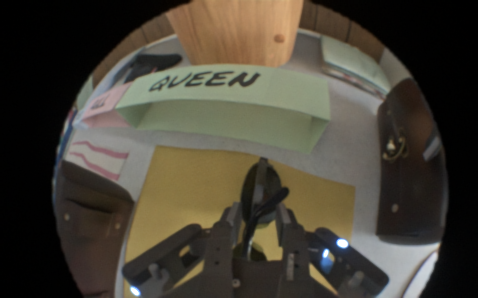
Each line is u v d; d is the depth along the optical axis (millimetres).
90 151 195
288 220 105
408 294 99
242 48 150
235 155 166
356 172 155
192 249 91
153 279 57
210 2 56
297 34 256
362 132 168
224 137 174
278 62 195
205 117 182
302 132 169
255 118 177
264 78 117
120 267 141
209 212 153
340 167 158
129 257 143
